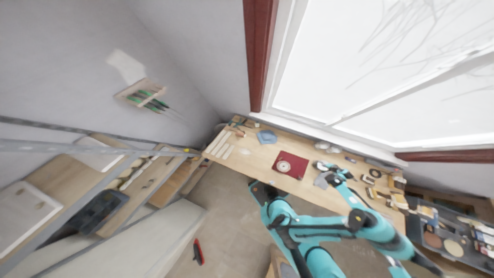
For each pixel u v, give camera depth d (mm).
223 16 379
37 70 386
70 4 376
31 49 361
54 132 485
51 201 430
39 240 404
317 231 365
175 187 1187
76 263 589
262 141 1081
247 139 1131
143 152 579
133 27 520
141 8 465
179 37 536
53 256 583
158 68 693
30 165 477
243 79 659
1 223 393
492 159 525
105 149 429
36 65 380
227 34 434
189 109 1106
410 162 865
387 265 1281
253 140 1127
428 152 711
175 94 888
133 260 689
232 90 829
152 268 693
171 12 433
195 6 381
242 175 1717
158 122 889
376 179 971
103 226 714
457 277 842
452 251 744
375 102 538
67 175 484
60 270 548
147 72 656
